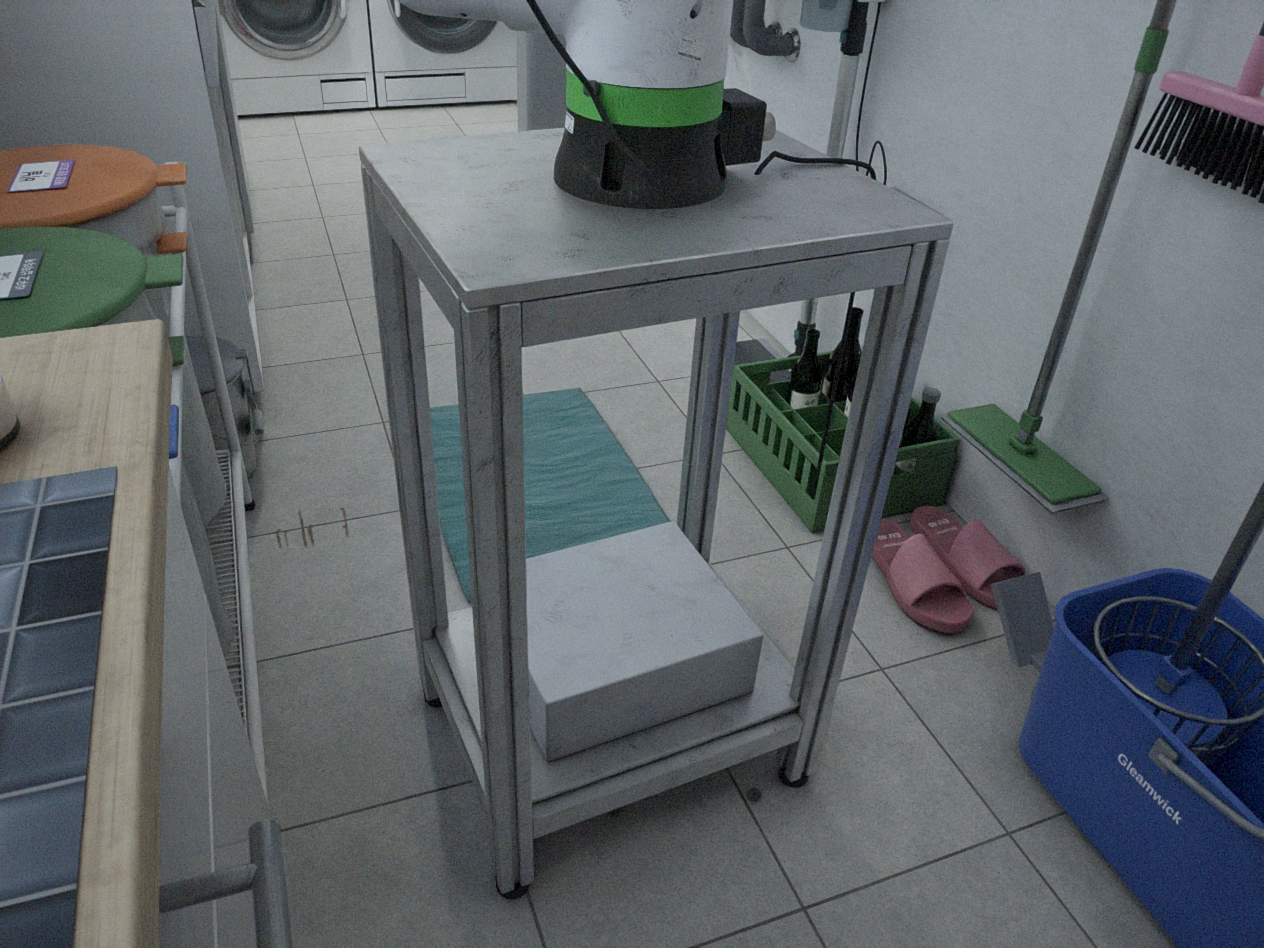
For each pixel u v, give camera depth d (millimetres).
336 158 3280
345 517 1656
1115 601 1209
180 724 413
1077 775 1171
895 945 1068
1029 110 1419
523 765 961
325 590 1504
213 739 497
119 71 1467
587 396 2033
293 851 1129
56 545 331
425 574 1188
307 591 1500
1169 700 1155
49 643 293
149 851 250
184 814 383
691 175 792
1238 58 1095
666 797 1220
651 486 1777
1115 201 1301
